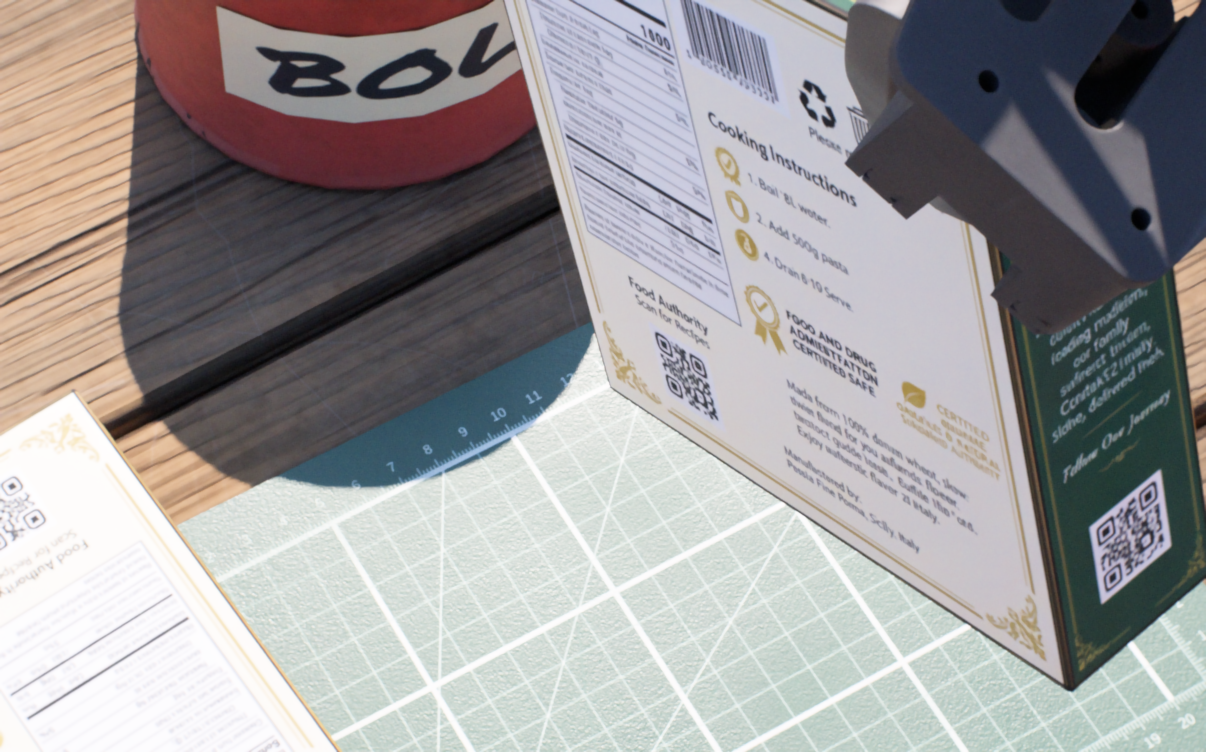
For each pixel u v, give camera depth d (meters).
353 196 0.858
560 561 0.798
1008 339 0.525
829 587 0.796
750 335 0.597
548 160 0.625
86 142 0.866
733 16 0.538
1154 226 0.399
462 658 0.783
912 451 0.572
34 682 0.735
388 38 0.810
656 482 0.810
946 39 0.396
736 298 0.594
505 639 0.786
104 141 0.866
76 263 0.845
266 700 0.733
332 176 0.853
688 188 0.585
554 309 0.841
